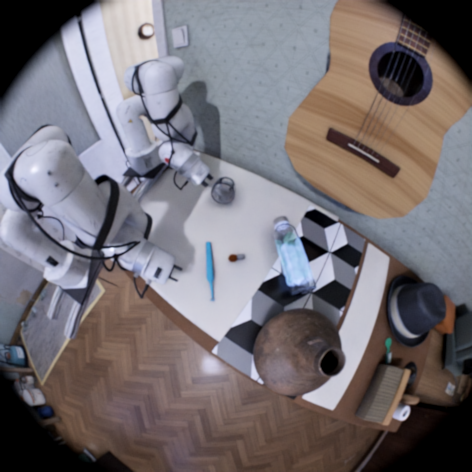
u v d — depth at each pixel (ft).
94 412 1.857
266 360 0.825
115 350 2.926
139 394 2.462
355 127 0.797
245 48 0.954
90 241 0.675
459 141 0.460
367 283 1.385
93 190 0.585
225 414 2.434
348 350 1.086
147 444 1.714
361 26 0.285
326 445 1.806
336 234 1.653
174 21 0.818
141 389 2.540
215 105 1.676
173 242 1.556
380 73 0.546
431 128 0.451
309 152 1.153
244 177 2.022
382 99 0.555
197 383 2.790
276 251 1.543
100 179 0.753
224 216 1.719
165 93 0.848
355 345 1.102
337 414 0.794
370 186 1.016
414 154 0.635
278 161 1.858
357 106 0.688
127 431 1.811
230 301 1.312
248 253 1.525
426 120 0.446
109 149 3.587
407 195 0.839
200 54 1.154
